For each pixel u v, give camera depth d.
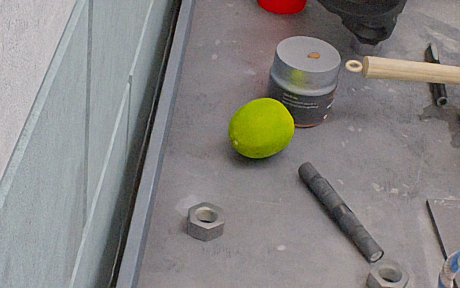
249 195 0.833
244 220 0.806
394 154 0.909
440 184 0.881
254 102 0.856
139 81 0.841
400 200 0.855
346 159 0.893
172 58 0.905
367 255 0.778
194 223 0.771
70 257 0.546
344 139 0.919
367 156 0.901
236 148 0.854
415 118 0.964
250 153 0.850
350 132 0.929
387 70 0.903
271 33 1.063
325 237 0.802
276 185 0.849
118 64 0.653
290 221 0.812
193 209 0.785
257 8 1.105
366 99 0.980
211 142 0.887
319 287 0.754
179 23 0.960
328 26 1.092
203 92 0.952
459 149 0.930
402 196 0.860
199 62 0.996
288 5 1.089
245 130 0.840
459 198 0.868
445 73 0.916
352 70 0.900
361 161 0.894
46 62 0.386
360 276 0.770
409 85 1.013
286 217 0.816
